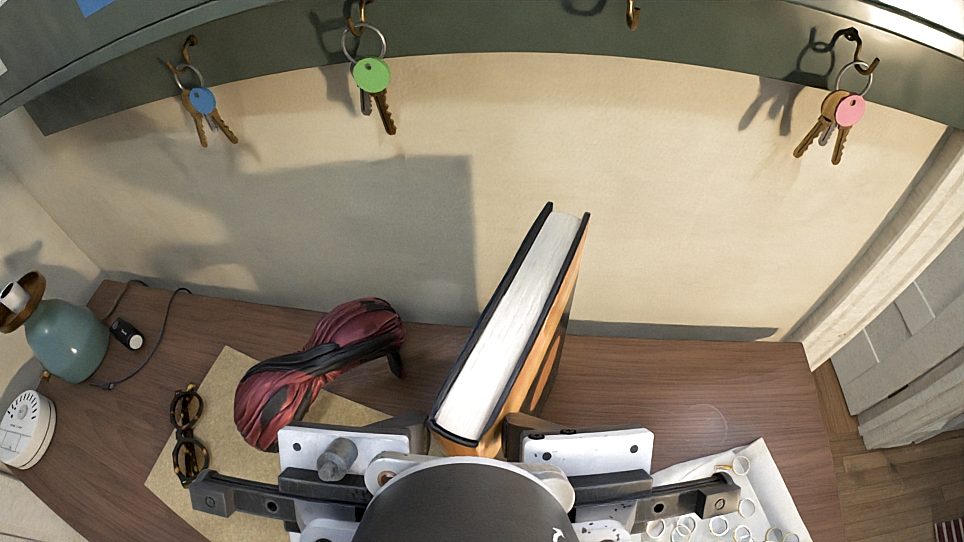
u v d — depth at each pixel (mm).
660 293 414
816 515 271
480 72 255
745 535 269
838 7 112
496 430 169
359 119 297
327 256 449
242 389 280
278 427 273
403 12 215
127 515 312
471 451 158
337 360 301
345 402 409
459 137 300
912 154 213
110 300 543
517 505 67
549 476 90
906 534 669
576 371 418
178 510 321
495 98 269
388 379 429
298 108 293
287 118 302
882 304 338
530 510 67
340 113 294
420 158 321
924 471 770
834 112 185
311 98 285
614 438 111
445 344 454
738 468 315
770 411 354
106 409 404
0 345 394
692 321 447
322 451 108
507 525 59
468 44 228
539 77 251
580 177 313
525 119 279
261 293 551
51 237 502
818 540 254
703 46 200
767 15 173
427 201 359
